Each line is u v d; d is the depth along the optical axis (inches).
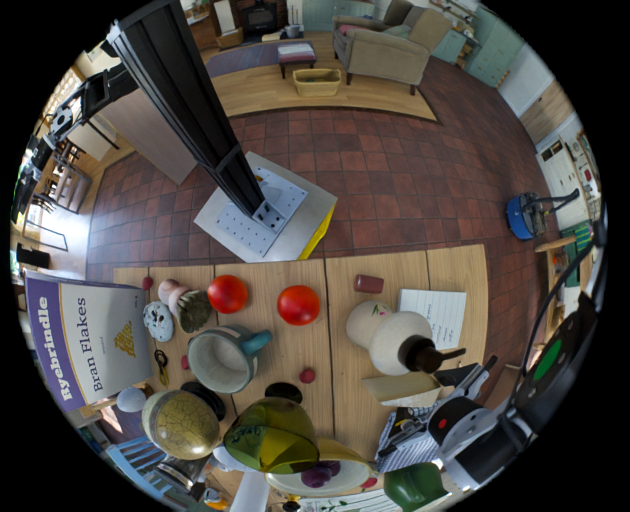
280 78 53.19
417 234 42.30
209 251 41.36
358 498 6.06
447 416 3.64
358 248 41.63
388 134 47.80
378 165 45.56
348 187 44.24
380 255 11.57
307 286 10.22
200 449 4.60
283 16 58.48
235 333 8.69
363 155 46.06
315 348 10.55
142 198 44.22
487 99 60.91
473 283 11.17
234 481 7.01
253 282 11.25
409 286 11.21
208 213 23.51
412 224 42.73
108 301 7.03
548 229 43.93
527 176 49.13
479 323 10.55
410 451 6.28
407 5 18.84
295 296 9.31
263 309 10.96
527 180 48.54
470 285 11.15
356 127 47.98
